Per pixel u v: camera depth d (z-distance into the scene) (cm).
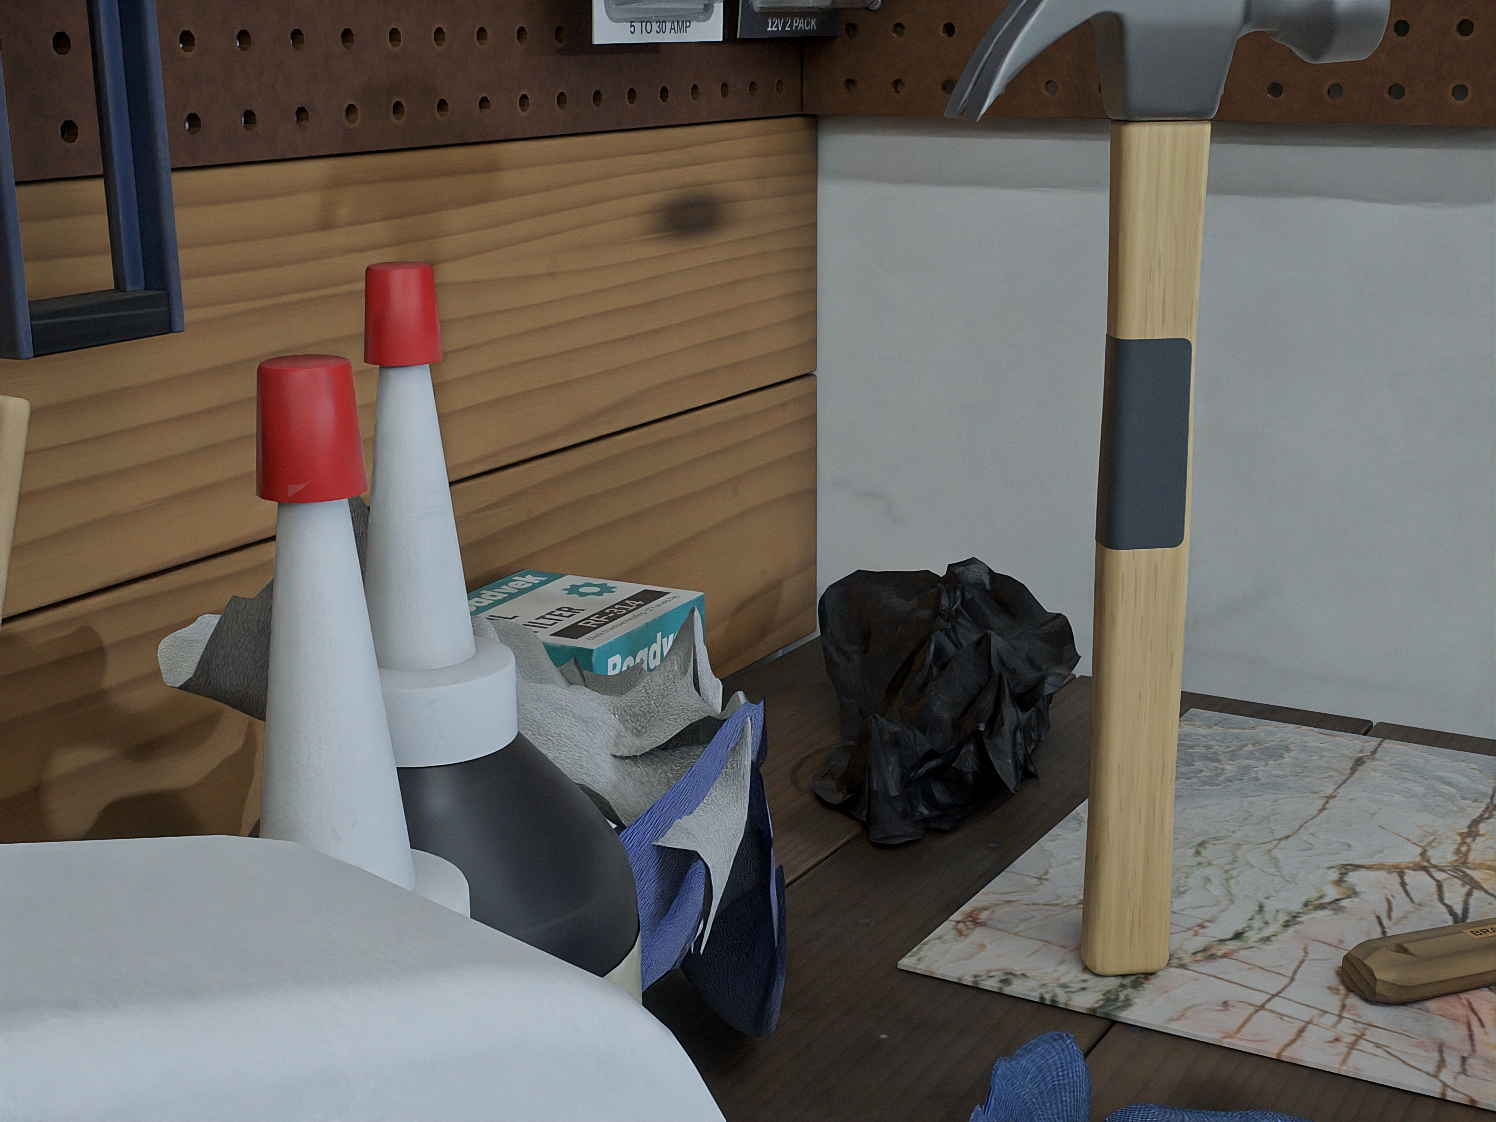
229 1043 7.2
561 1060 8.3
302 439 24.6
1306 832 80.8
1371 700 94.9
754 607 102.2
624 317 89.0
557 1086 8.3
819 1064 63.7
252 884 8.8
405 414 34.9
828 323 104.6
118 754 66.7
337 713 25.4
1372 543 93.2
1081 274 97.3
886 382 103.7
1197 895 75.1
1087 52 92.2
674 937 52.7
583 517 88.2
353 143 72.7
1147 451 64.0
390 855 26.1
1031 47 59.5
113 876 8.6
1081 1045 64.8
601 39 79.4
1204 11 60.2
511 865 35.0
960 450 102.5
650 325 90.9
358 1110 7.5
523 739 37.1
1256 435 94.8
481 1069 8.0
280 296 70.6
